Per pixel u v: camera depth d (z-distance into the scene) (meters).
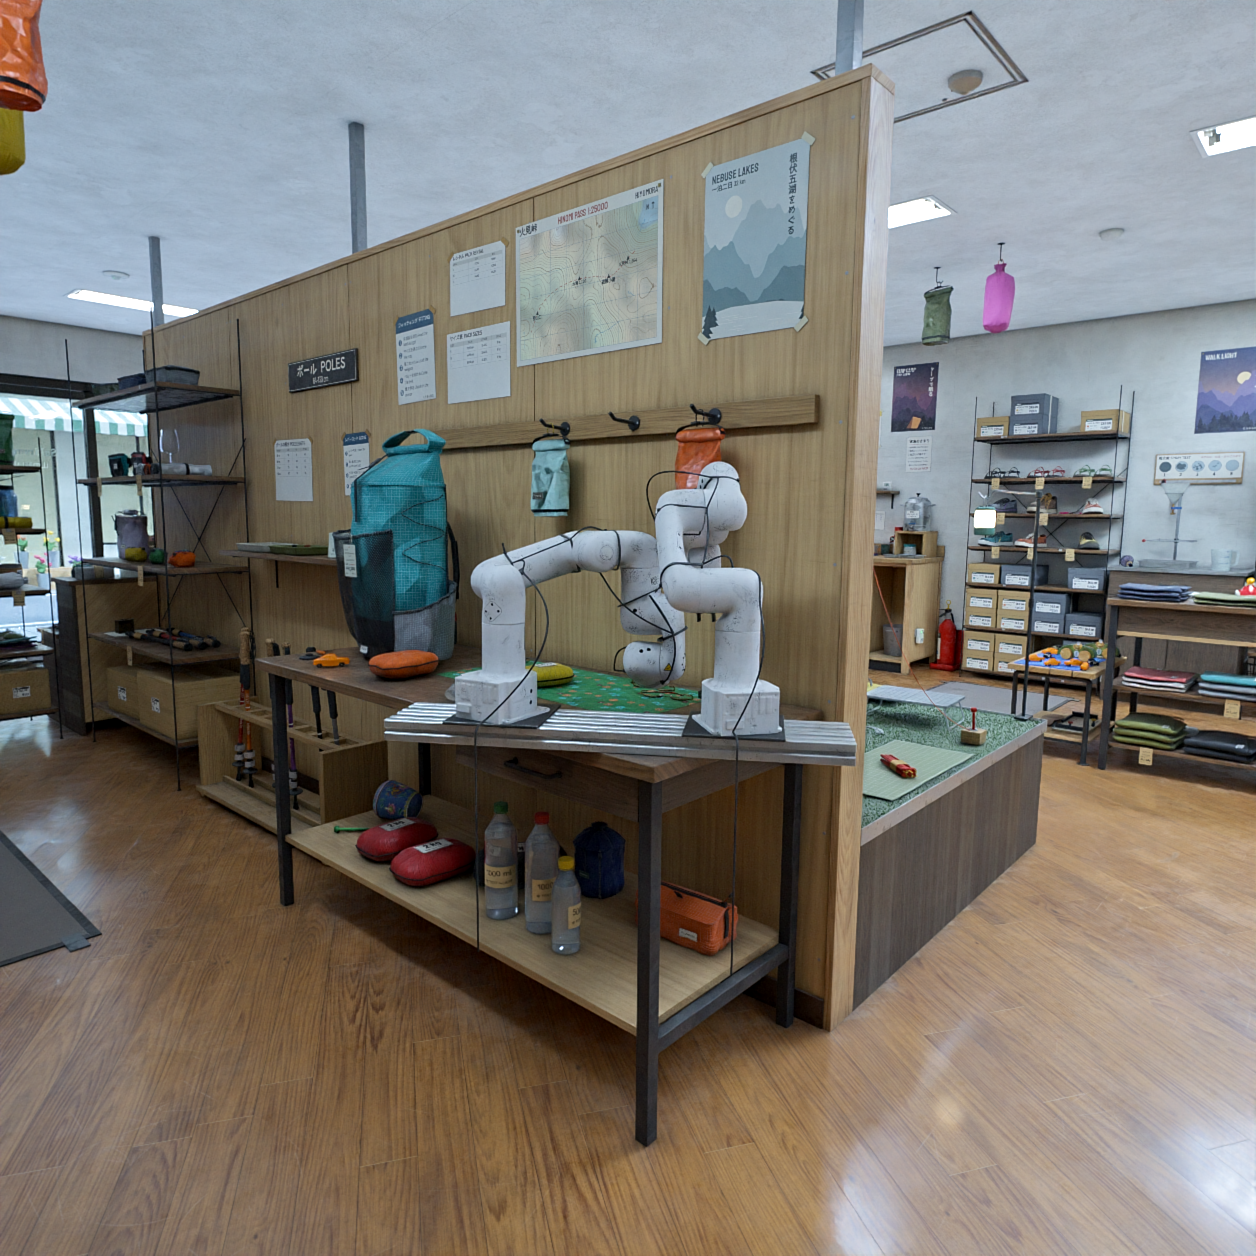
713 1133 1.593
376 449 2.938
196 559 4.056
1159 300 5.187
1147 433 5.552
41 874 2.675
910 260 4.428
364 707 3.141
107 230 4.083
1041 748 2.975
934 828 2.275
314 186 3.499
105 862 2.781
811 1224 1.391
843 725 1.560
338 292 3.013
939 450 6.473
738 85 2.638
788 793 1.861
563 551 1.691
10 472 4.393
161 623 4.427
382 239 4.175
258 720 3.154
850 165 1.704
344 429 3.066
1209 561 5.387
